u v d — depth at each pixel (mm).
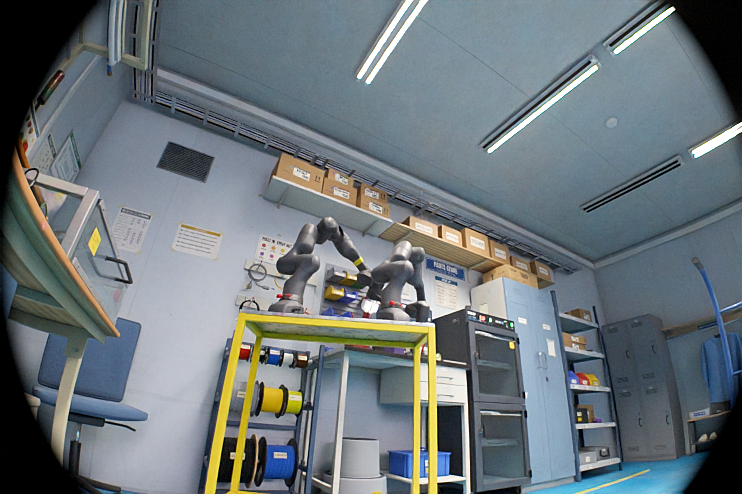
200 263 2179
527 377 2769
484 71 2531
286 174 2457
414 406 1703
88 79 1620
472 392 2282
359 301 2718
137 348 1804
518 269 3386
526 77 2544
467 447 2102
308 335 1819
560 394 2926
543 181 3657
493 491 2404
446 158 3426
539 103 2665
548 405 2784
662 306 4198
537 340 3027
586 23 2095
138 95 2242
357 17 2205
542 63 2420
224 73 2617
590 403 3906
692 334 3766
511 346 2676
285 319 1494
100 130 2057
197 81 2672
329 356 2092
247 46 2406
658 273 4355
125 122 2223
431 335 1527
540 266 3855
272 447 1796
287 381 2195
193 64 2531
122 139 2172
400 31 2219
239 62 2528
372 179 3050
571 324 3756
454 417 2354
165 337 1908
